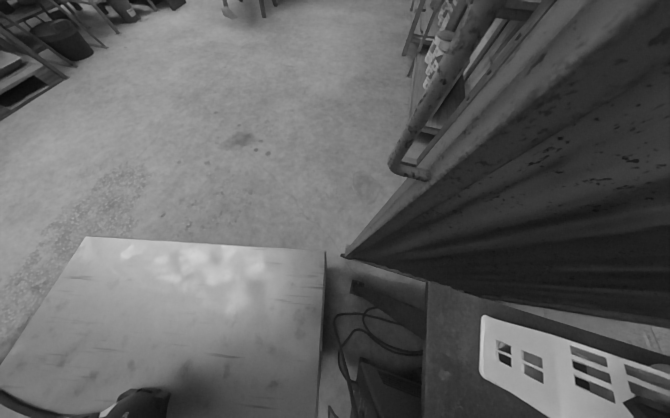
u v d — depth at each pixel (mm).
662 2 51
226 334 218
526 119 90
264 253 260
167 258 257
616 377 112
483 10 67
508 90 97
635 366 109
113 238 269
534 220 190
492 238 253
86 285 241
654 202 127
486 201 187
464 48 78
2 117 1527
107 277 245
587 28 66
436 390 177
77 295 236
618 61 64
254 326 221
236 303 232
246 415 187
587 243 198
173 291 238
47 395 193
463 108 844
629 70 65
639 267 204
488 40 1319
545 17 96
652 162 101
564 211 162
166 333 218
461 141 129
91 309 229
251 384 198
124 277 245
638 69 64
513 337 166
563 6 88
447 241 319
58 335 217
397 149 146
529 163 122
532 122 90
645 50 60
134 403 173
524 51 105
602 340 195
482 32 73
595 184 124
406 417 492
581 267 249
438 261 470
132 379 199
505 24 1176
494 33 1267
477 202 190
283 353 210
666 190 119
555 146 106
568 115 83
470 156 120
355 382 686
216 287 240
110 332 218
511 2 639
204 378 200
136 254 259
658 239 158
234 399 192
